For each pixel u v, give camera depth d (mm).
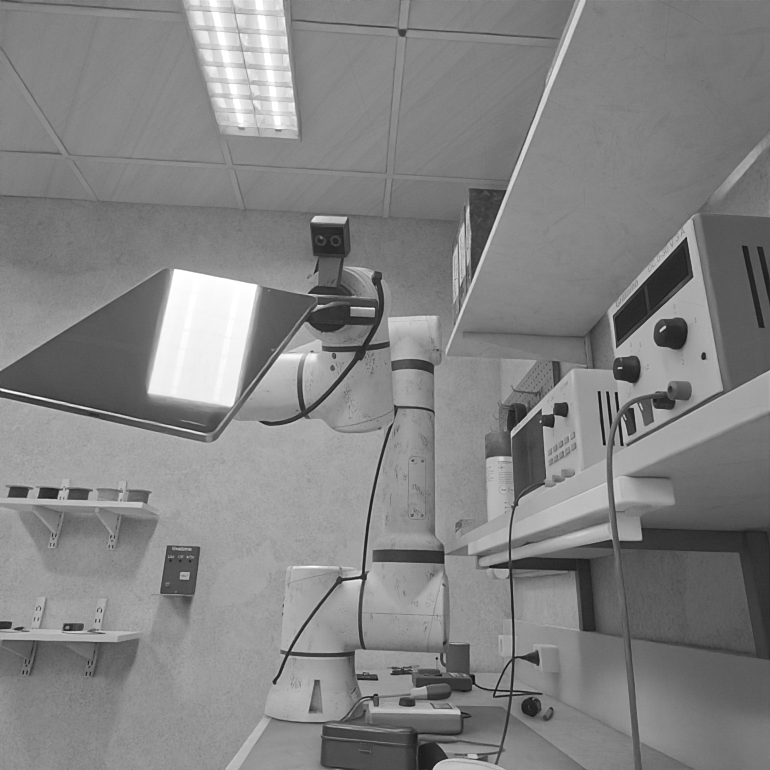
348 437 2216
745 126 786
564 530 643
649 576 1096
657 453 417
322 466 2173
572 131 802
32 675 1893
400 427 1294
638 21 648
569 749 971
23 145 2203
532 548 726
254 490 2130
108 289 2369
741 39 666
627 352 511
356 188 2383
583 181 897
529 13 1653
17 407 2186
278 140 2060
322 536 2088
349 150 2181
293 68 1786
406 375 1327
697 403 403
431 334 1346
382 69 1841
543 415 806
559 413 754
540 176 889
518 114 1997
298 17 1683
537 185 909
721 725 814
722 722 812
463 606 2035
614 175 883
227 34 1733
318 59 1813
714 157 842
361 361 806
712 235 413
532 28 1696
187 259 2434
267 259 2455
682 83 724
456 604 2036
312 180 2344
